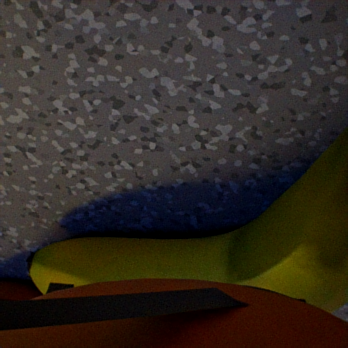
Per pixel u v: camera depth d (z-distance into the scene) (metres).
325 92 0.182
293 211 0.184
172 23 0.171
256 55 0.176
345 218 0.175
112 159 0.212
